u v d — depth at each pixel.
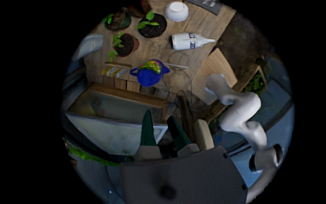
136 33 0.181
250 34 0.439
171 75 0.352
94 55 0.181
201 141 0.246
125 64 0.266
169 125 0.105
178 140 0.087
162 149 3.726
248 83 0.996
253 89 1.090
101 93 0.285
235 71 1.004
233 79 0.515
